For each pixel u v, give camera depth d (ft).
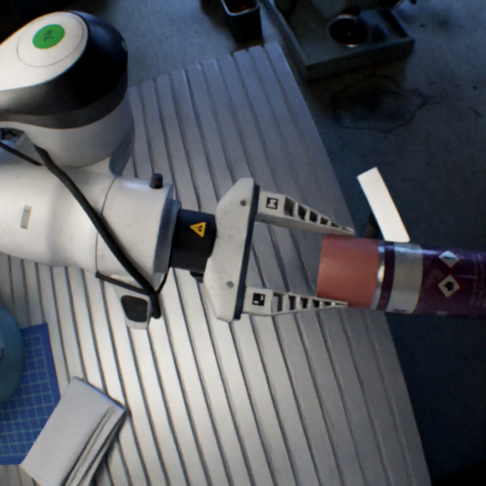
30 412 2.393
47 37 0.725
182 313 2.457
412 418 2.082
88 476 2.117
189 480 2.193
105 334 2.487
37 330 2.552
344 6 4.495
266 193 1.119
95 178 1.011
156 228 0.950
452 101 5.810
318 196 2.541
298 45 5.929
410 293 1.037
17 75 0.724
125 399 2.371
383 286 1.051
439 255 1.046
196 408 2.281
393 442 2.059
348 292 1.085
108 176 1.019
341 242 1.119
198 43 6.826
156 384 2.354
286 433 2.205
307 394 2.218
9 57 0.727
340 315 2.356
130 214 0.947
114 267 0.979
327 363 2.252
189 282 2.505
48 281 2.651
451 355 4.800
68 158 0.991
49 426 2.190
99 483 2.211
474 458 4.338
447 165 5.529
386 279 1.047
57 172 0.921
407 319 5.032
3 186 0.920
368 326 2.313
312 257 2.439
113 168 1.122
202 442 2.217
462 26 6.219
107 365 2.428
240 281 1.035
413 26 6.337
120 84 0.855
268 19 6.778
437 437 4.521
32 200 0.917
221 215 1.065
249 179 1.118
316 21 6.218
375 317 2.284
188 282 2.506
